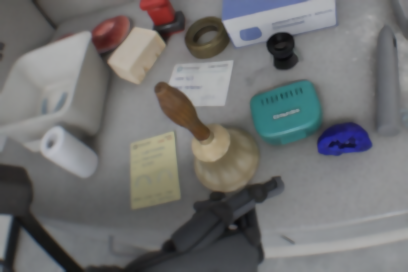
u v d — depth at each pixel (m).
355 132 0.302
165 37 0.519
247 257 0.158
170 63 0.474
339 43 0.441
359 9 0.481
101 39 0.507
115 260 1.000
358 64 0.411
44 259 0.988
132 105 0.428
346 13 0.480
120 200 0.326
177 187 0.330
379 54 0.386
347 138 0.309
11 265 0.937
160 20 0.498
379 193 0.293
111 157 0.371
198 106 0.409
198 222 0.160
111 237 0.415
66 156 0.315
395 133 0.324
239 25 0.434
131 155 0.368
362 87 0.385
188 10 0.558
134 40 0.468
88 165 0.348
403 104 0.358
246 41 0.462
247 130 0.373
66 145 0.316
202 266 0.139
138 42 0.464
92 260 0.998
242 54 0.460
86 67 0.404
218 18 0.485
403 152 0.318
